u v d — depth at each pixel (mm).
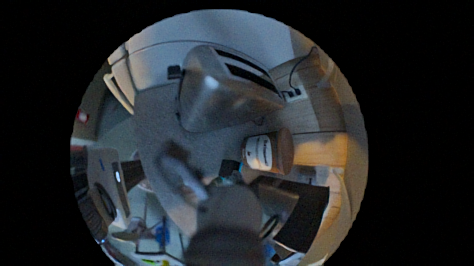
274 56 96
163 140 201
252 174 359
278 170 203
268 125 418
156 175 194
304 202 126
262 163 239
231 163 232
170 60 95
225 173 245
